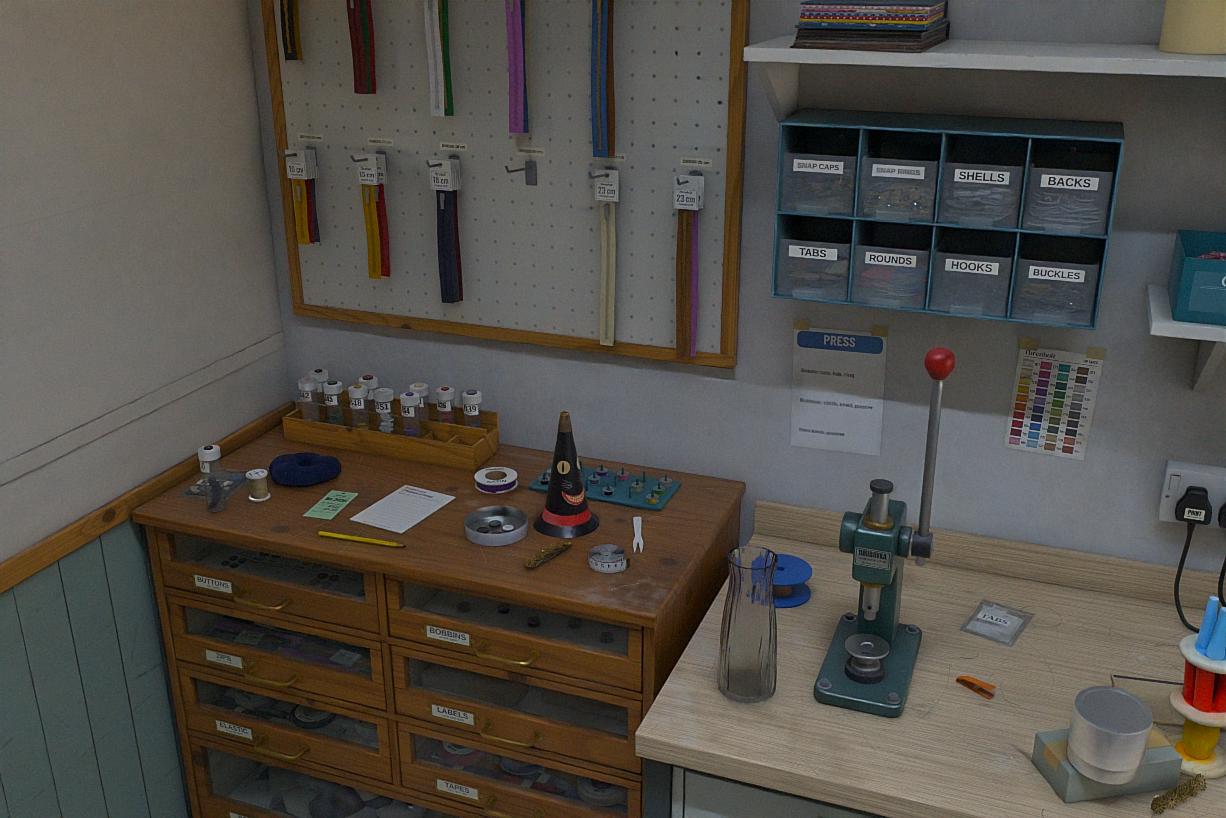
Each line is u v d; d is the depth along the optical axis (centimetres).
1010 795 142.5
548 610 172.4
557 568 176.1
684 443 207.0
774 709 158.5
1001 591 187.4
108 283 186.3
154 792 211.9
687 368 201.8
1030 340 179.3
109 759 200.0
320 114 208.3
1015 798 142.0
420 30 195.9
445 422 215.9
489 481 200.7
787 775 147.3
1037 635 175.5
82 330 182.6
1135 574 184.0
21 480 175.3
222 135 206.7
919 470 193.1
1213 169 162.7
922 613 181.3
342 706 194.5
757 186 186.5
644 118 187.3
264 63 211.2
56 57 171.2
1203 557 181.4
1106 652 171.3
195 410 209.5
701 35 179.6
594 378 209.0
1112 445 180.5
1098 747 136.1
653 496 195.5
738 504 204.7
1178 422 175.9
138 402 195.4
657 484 202.0
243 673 200.5
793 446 199.7
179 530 191.4
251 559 205.7
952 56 147.3
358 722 202.0
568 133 192.8
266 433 224.7
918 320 184.6
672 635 175.6
